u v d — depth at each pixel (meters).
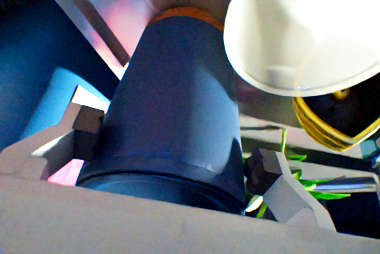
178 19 0.166
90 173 0.113
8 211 0.067
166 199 0.130
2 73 0.253
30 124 0.211
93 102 0.253
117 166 0.107
